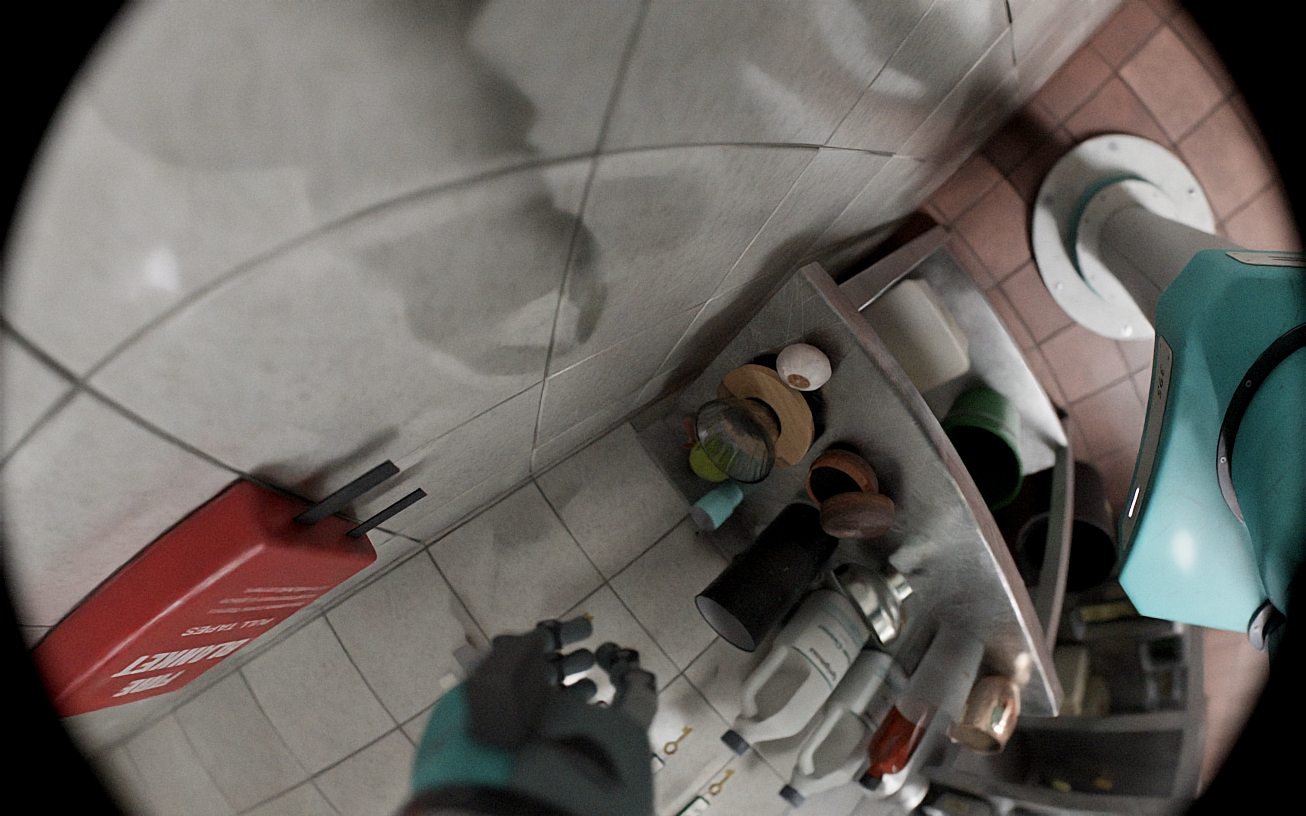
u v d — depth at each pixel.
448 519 0.494
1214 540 0.090
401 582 0.469
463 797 0.053
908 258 0.559
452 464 0.327
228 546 0.110
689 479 0.674
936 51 0.168
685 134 0.150
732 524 0.667
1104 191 0.381
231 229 0.058
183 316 0.060
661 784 0.458
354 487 0.181
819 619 0.513
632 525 0.627
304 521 0.165
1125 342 0.525
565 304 0.226
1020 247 0.671
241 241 0.063
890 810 0.518
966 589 0.350
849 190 0.357
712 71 0.120
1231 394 0.073
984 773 0.616
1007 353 0.684
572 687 0.174
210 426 0.093
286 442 0.138
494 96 0.085
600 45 0.087
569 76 0.093
